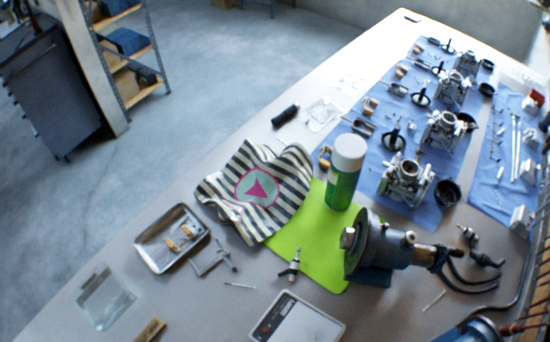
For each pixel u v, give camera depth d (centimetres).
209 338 49.1
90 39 147.7
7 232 148.9
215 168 74.1
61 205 166.5
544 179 71.0
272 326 49.7
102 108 181.0
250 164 71.5
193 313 52.0
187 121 213.8
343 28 304.6
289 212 64.7
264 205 66.7
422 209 66.5
